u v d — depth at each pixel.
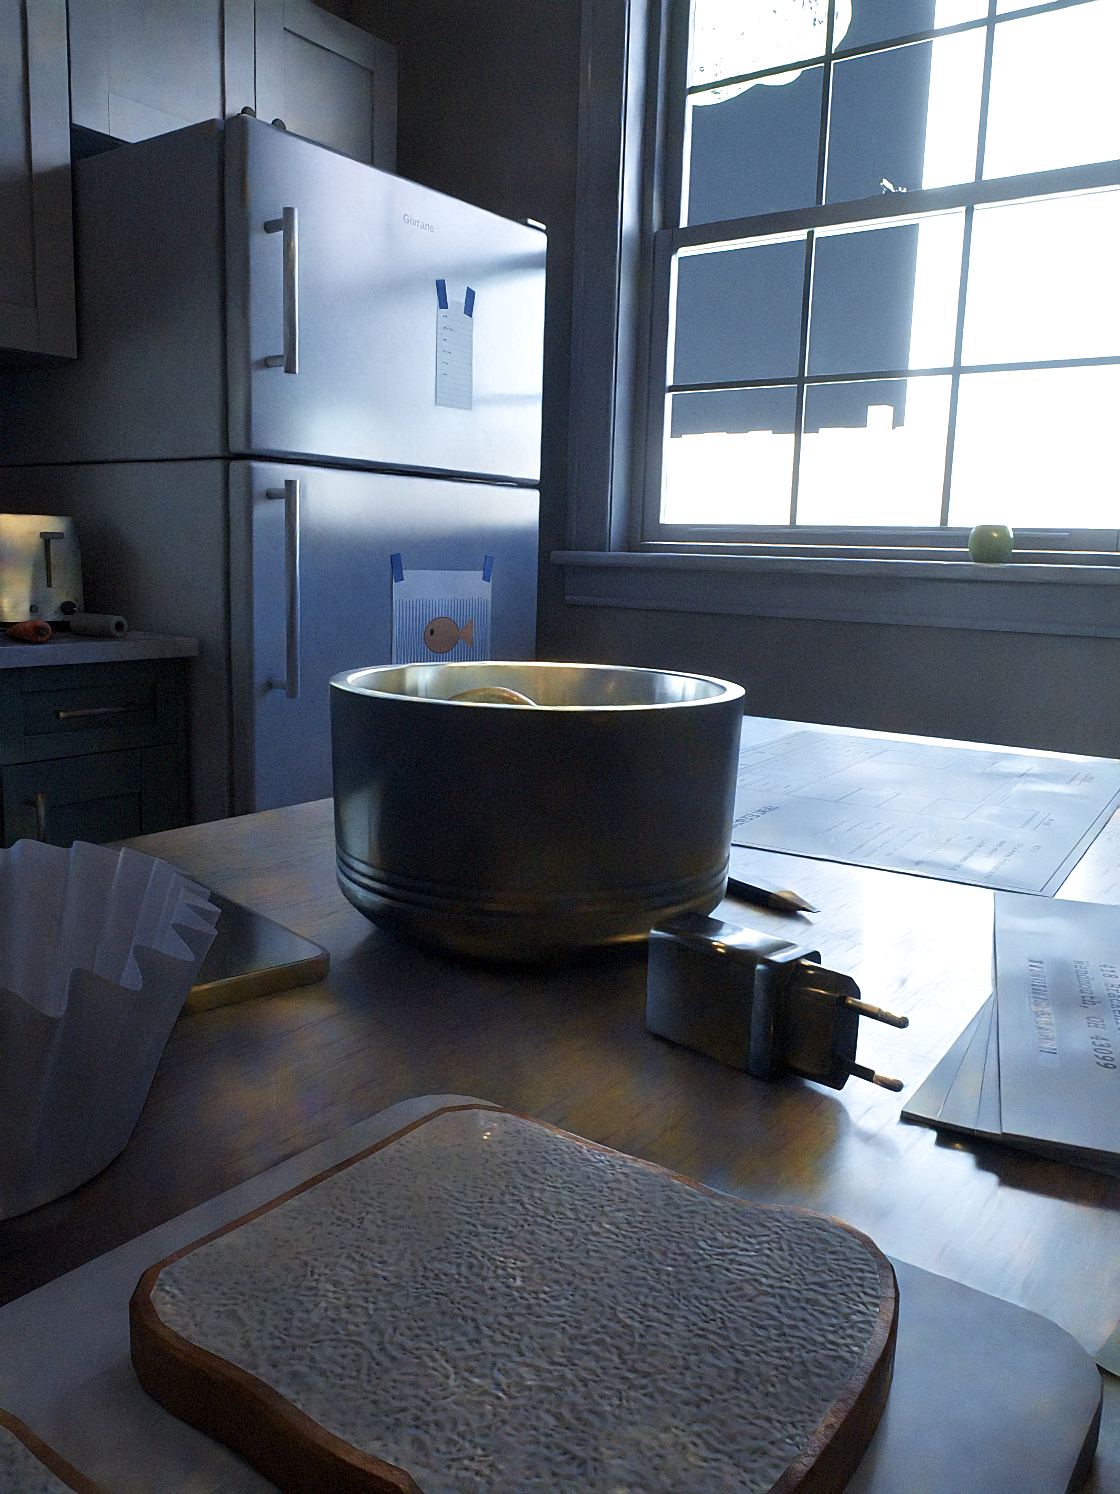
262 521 1.812
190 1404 0.184
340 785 0.436
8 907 0.342
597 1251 0.214
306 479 1.873
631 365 2.480
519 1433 0.169
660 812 0.404
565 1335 0.191
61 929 0.335
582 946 0.406
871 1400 0.183
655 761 0.399
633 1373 0.183
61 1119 0.259
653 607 2.445
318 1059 0.346
